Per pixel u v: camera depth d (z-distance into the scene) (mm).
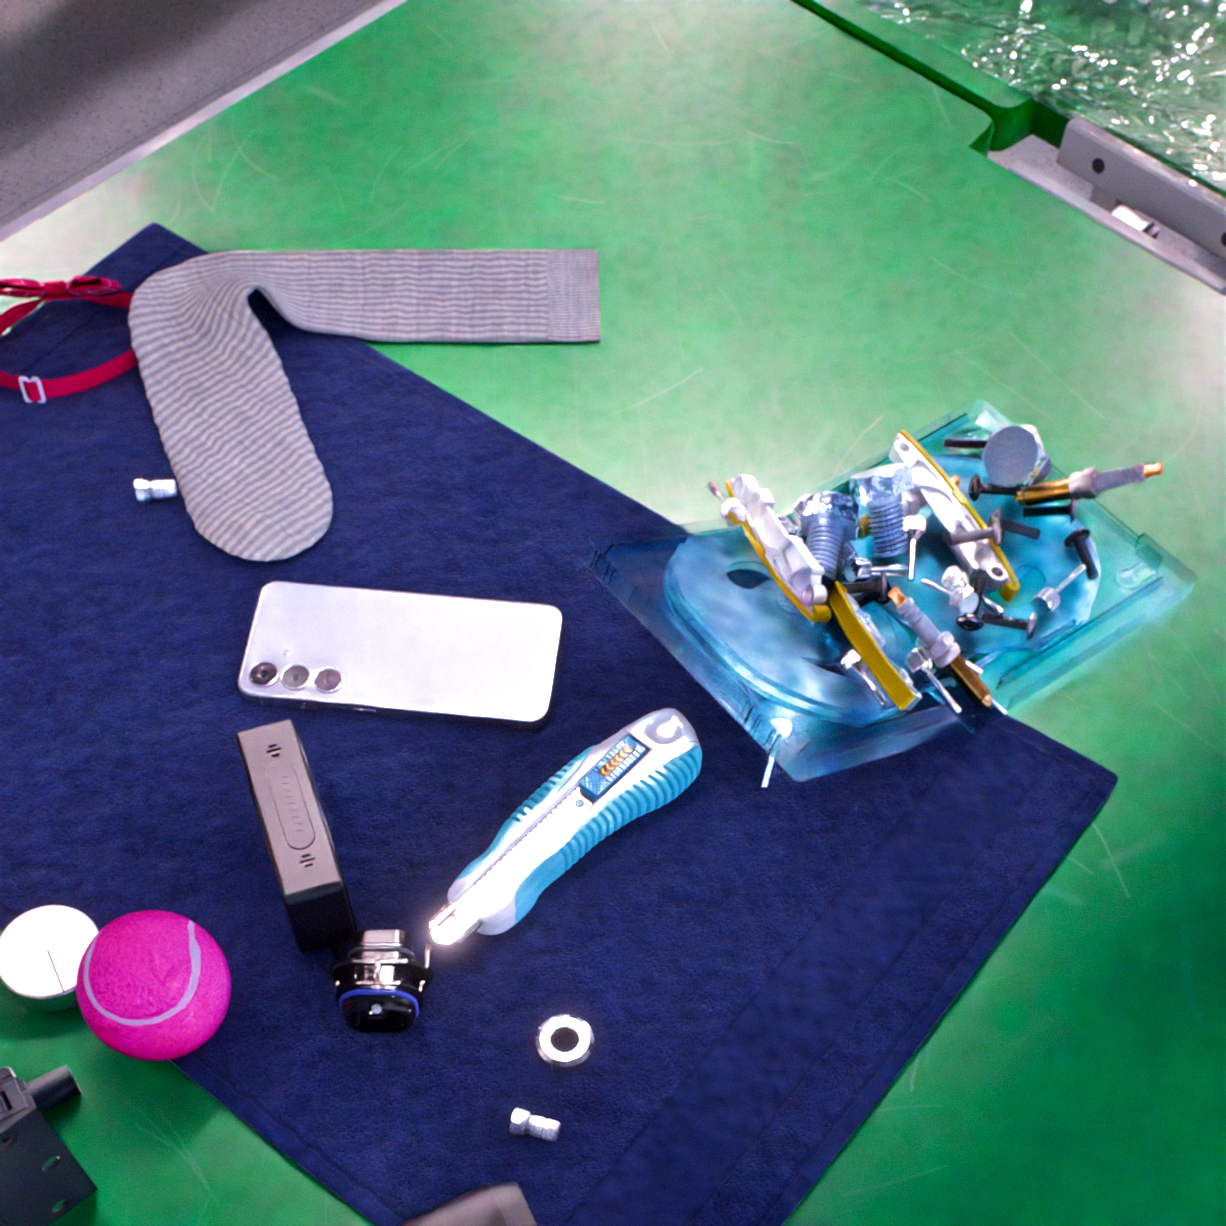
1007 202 979
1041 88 1026
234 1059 725
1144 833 780
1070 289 945
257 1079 721
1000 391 909
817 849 772
